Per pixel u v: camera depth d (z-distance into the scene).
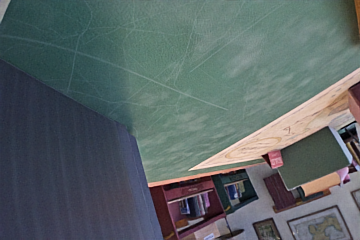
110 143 0.130
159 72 0.120
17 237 0.052
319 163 0.603
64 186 0.080
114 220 0.100
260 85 0.184
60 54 0.085
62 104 0.100
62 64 0.090
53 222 0.067
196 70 0.131
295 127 0.429
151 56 0.106
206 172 0.562
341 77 0.244
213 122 0.227
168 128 0.199
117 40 0.090
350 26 0.142
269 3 0.099
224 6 0.093
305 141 0.637
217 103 0.186
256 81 0.174
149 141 0.212
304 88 0.232
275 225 3.129
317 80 0.223
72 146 0.095
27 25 0.067
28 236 0.055
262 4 0.099
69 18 0.072
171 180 0.492
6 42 0.069
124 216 0.110
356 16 0.132
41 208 0.065
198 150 0.316
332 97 0.317
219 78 0.149
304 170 0.632
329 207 2.660
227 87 0.166
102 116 0.135
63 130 0.093
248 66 0.148
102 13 0.076
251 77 0.164
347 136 1.267
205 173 0.588
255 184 3.449
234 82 0.162
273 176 3.174
